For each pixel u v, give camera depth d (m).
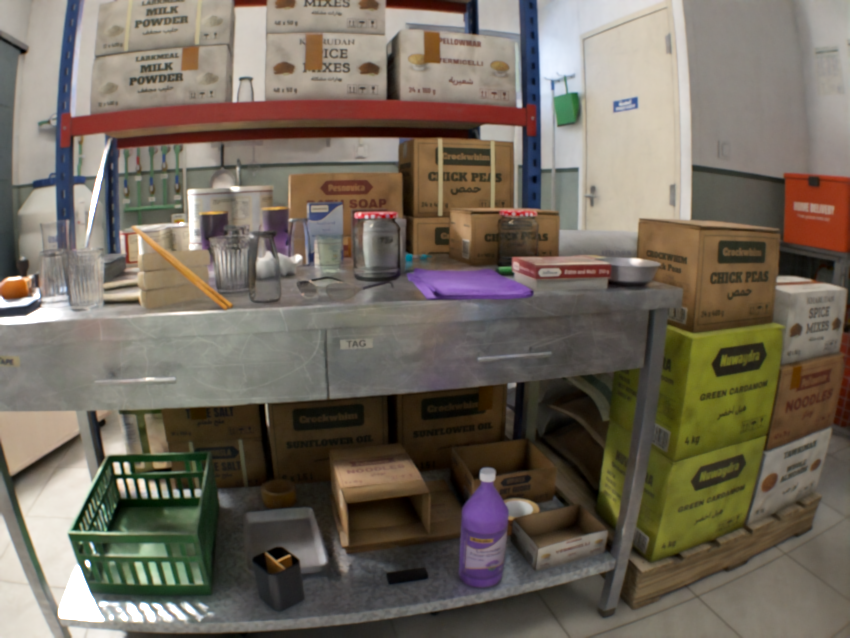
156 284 0.863
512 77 1.569
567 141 3.464
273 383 0.916
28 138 3.006
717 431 1.200
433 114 1.520
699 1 2.195
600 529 1.233
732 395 1.187
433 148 1.569
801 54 2.416
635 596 1.238
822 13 2.152
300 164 3.514
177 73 1.338
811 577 1.193
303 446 1.639
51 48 2.910
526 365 1.021
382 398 1.673
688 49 2.229
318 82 1.445
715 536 1.297
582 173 3.327
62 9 2.862
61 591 1.213
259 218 1.593
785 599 1.138
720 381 1.168
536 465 1.580
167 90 1.341
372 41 1.456
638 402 1.127
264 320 0.861
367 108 1.474
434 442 1.737
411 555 1.253
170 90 1.343
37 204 2.650
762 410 1.237
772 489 1.330
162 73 1.328
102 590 1.001
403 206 1.724
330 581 1.148
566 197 3.548
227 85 1.411
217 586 1.097
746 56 2.318
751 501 1.325
